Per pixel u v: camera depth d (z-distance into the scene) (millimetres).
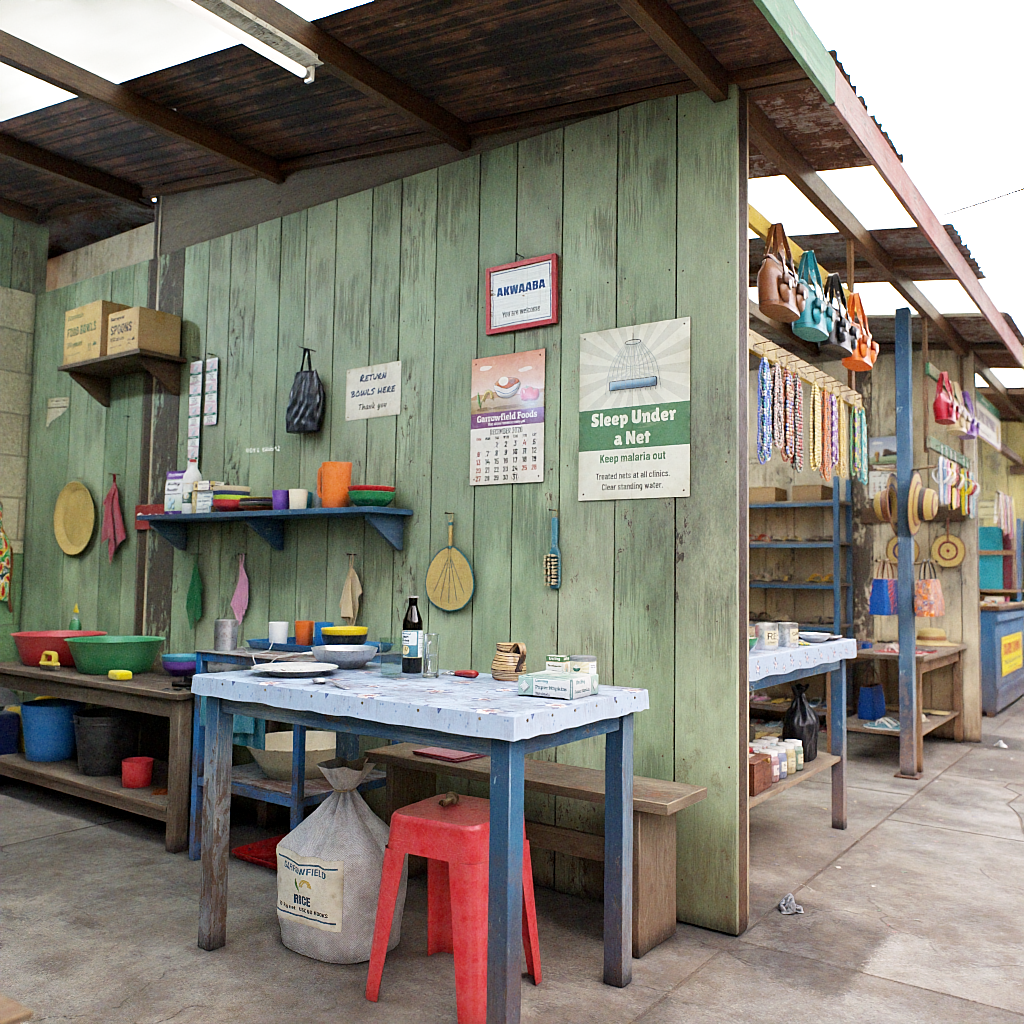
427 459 3461
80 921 2703
